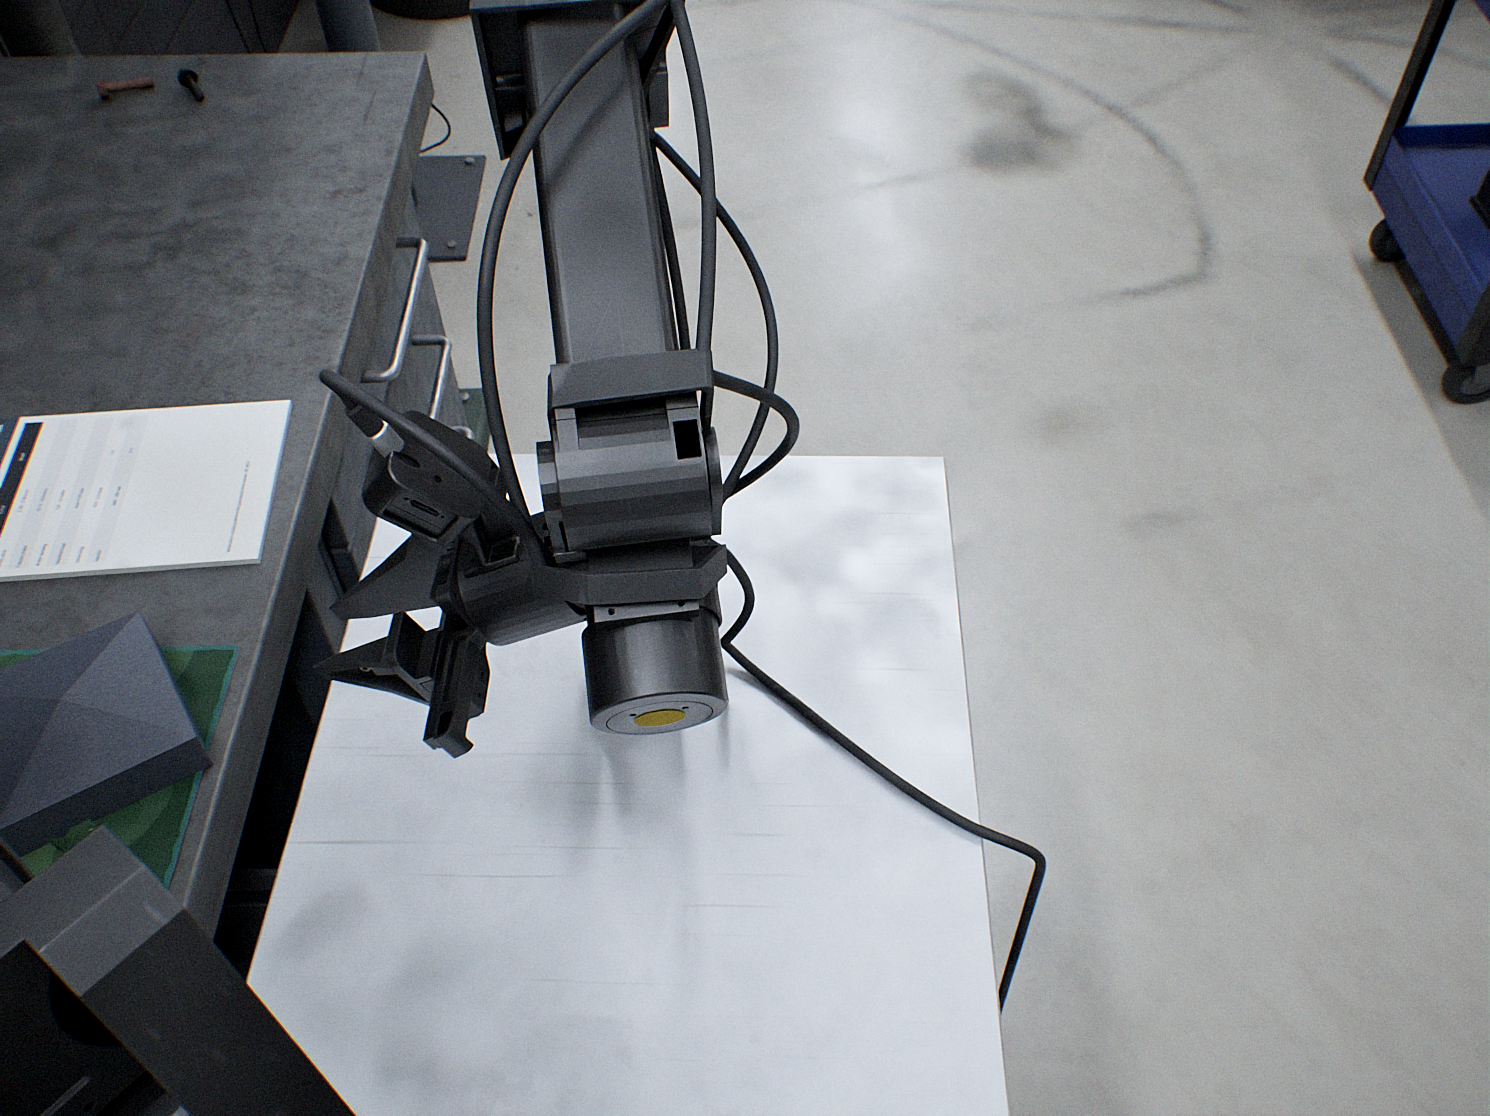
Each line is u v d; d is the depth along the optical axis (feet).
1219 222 8.439
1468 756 5.879
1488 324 6.685
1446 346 7.636
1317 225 8.398
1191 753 5.909
